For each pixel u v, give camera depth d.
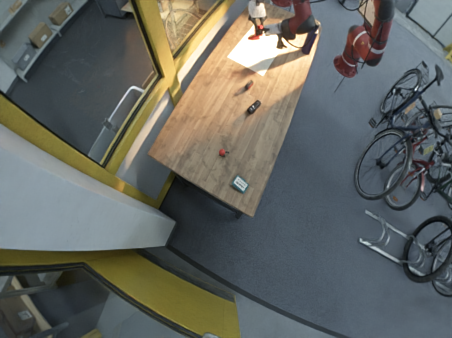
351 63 1.212
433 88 2.375
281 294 1.597
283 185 1.883
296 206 1.825
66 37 2.624
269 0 1.992
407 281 1.560
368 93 2.238
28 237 0.363
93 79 2.282
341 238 1.731
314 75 2.283
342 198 1.844
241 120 1.174
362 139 2.038
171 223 1.592
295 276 1.641
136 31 2.534
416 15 2.804
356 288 1.583
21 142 0.383
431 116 1.002
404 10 2.962
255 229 1.767
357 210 1.806
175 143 1.130
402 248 1.671
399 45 2.623
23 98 2.261
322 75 2.288
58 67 2.402
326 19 2.660
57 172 0.443
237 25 1.429
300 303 1.568
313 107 2.142
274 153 1.116
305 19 0.798
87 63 2.381
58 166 0.509
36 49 2.386
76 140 2.019
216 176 1.076
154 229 1.272
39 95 2.255
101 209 0.660
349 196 1.849
